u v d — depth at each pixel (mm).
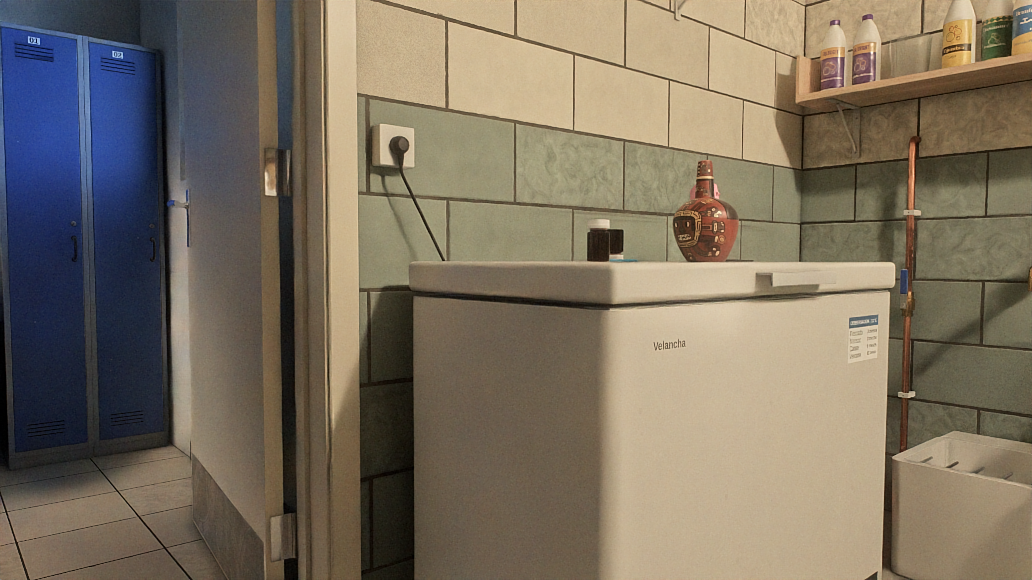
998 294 2140
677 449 1133
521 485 1181
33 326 2865
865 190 2432
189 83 2125
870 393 1599
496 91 1659
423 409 1408
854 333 1533
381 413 1493
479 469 1270
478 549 1280
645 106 2013
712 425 1195
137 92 3077
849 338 1518
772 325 1309
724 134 2274
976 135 2172
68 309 2942
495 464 1234
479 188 1638
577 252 1857
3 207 2785
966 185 2197
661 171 2072
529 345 1154
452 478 1337
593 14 1861
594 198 1891
